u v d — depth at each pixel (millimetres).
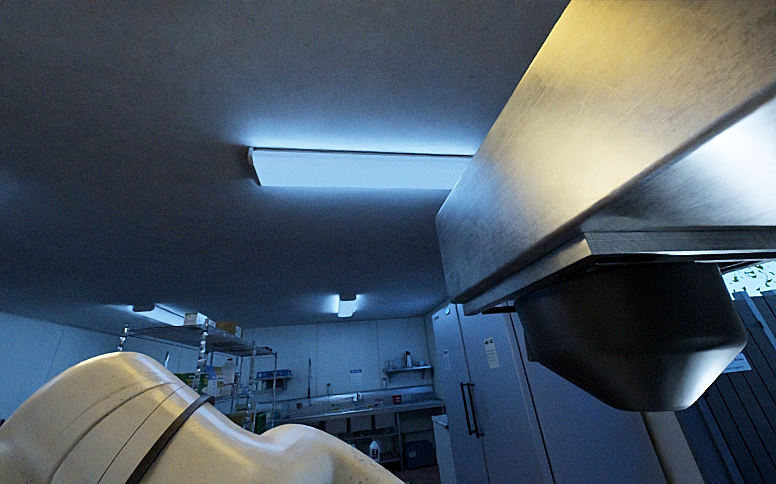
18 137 1288
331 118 1347
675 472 1720
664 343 234
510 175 277
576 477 1634
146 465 149
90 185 1614
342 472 197
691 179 164
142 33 964
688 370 239
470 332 2442
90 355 4742
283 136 1419
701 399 1740
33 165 1444
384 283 3877
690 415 1689
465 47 1103
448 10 983
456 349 2725
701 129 134
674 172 156
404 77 1192
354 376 5715
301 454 185
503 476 1993
